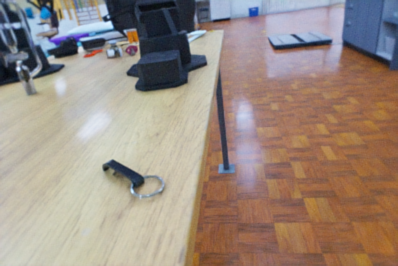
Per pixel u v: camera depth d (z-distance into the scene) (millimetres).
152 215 231
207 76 594
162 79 549
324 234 1091
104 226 226
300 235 1102
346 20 3633
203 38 1106
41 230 231
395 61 2677
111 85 628
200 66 668
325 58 3432
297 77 2900
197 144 330
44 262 201
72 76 770
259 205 1281
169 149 328
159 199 248
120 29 1104
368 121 1863
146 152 328
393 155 1492
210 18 9823
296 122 1983
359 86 2452
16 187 296
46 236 224
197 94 495
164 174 282
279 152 1660
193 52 863
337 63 3173
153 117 424
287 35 4833
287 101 2353
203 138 343
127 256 196
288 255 1028
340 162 1496
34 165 335
